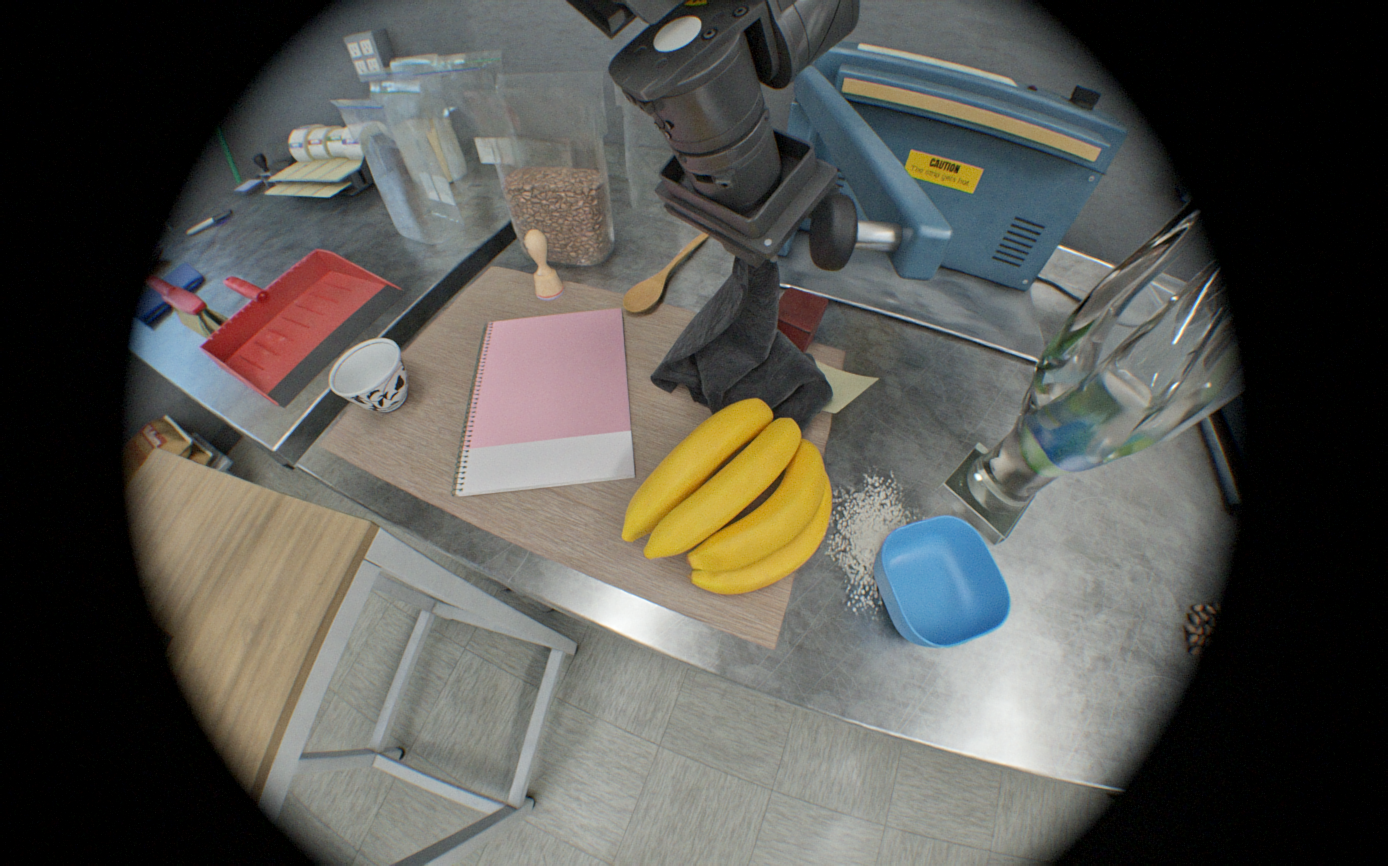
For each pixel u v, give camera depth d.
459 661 1.075
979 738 0.271
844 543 0.365
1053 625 0.315
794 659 0.312
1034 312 0.542
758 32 0.159
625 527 0.335
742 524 0.309
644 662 1.088
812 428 0.435
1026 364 0.494
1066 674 0.291
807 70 0.391
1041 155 0.419
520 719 0.999
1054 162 0.418
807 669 0.308
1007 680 0.294
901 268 0.218
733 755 0.959
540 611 1.161
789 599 0.339
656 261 0.606
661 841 0.848
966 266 0.575
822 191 0.232
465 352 0.502
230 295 0.612
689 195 0.248
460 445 0.417
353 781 0.877
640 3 0.124
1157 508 0.374
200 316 0.538
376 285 0.587
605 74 0.657
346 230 0.709
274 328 0.543
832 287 0.557
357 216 0.740
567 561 0.357
